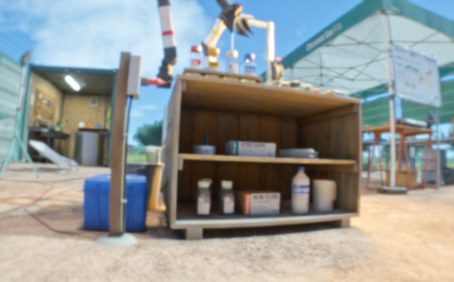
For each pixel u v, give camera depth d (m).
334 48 5.226
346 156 1.325
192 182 1.569
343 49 5.242
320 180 1.401
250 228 1.201
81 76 6.892
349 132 1.312
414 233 1.015
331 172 1.438
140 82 0.943
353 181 1.260
